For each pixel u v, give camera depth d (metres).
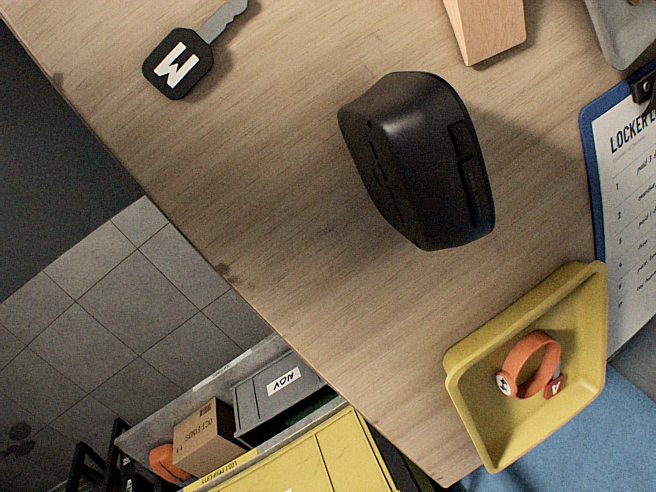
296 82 0.175
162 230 1.099
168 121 0.167
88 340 1.173
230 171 0.184
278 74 0.171
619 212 0.269
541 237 0.258
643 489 0.627
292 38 0.166
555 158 0.233
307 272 0.218
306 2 0.160
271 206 0.197
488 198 0.140
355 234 0.216
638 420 0.750
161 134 0.168
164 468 1.205
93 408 1.289
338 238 0.215
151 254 1.119
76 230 0.266
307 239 0.210
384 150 0.140
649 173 0.264
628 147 0.244
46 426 1.268
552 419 0.348
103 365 1.226
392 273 0.234
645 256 0.308
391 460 0.671
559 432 0.867
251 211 0.195
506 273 0.262
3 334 1.077
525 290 0.276
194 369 1.329
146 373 1.285
